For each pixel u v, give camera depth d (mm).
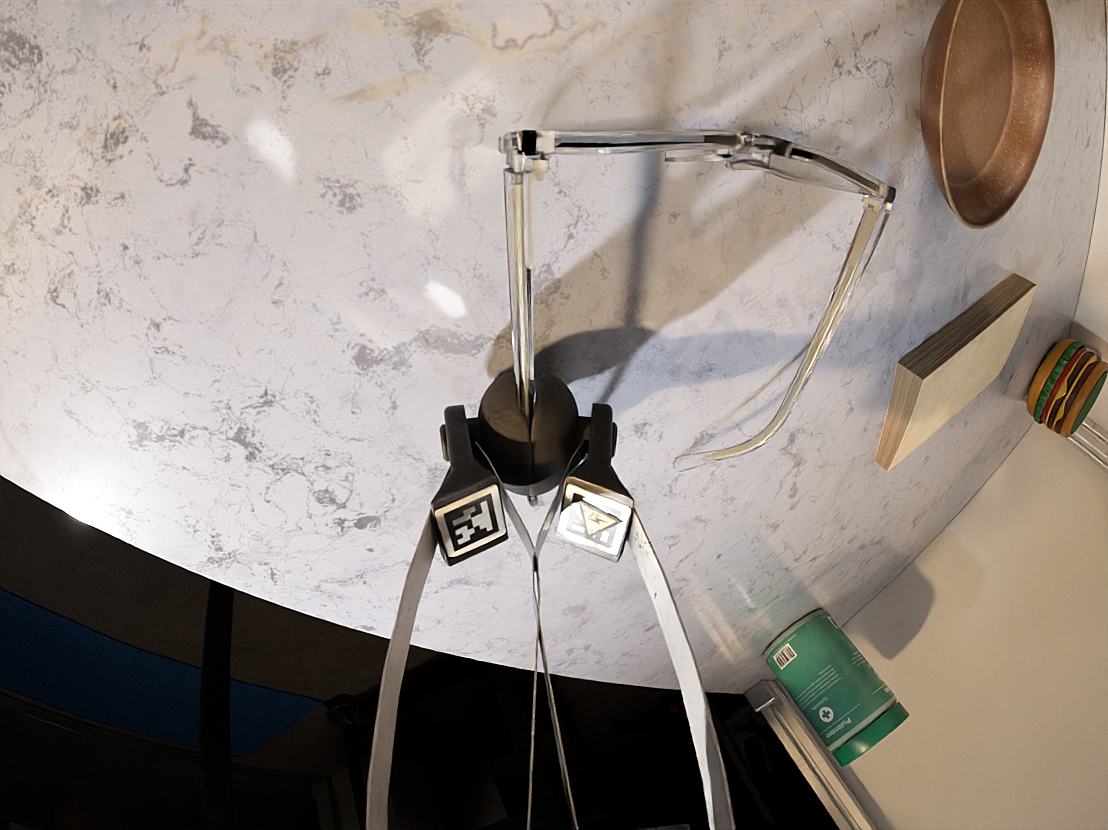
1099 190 311
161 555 158
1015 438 592
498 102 123
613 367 192
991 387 403
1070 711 384
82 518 135
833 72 152
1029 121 189
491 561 231
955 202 201
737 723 3408
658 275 176
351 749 1342
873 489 383
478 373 171
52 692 1003
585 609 292
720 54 135
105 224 97
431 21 105
